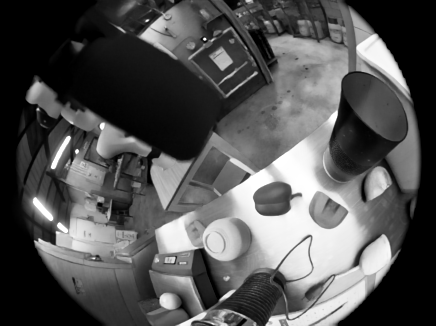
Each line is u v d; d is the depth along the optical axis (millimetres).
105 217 2985
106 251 995
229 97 1547
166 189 557
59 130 1400
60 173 2023
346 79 64
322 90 928
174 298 166
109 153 360
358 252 74
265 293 108
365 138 54
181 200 1734
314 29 783
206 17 587
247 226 270
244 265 227
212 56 1036
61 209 1896
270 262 197
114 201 2711
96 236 2170
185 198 1694
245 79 1378
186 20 616
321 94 931
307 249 163
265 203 208
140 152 473
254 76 1366
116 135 367
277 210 191
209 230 250
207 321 50
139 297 217
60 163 1950
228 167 1113
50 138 969
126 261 389
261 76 1383
